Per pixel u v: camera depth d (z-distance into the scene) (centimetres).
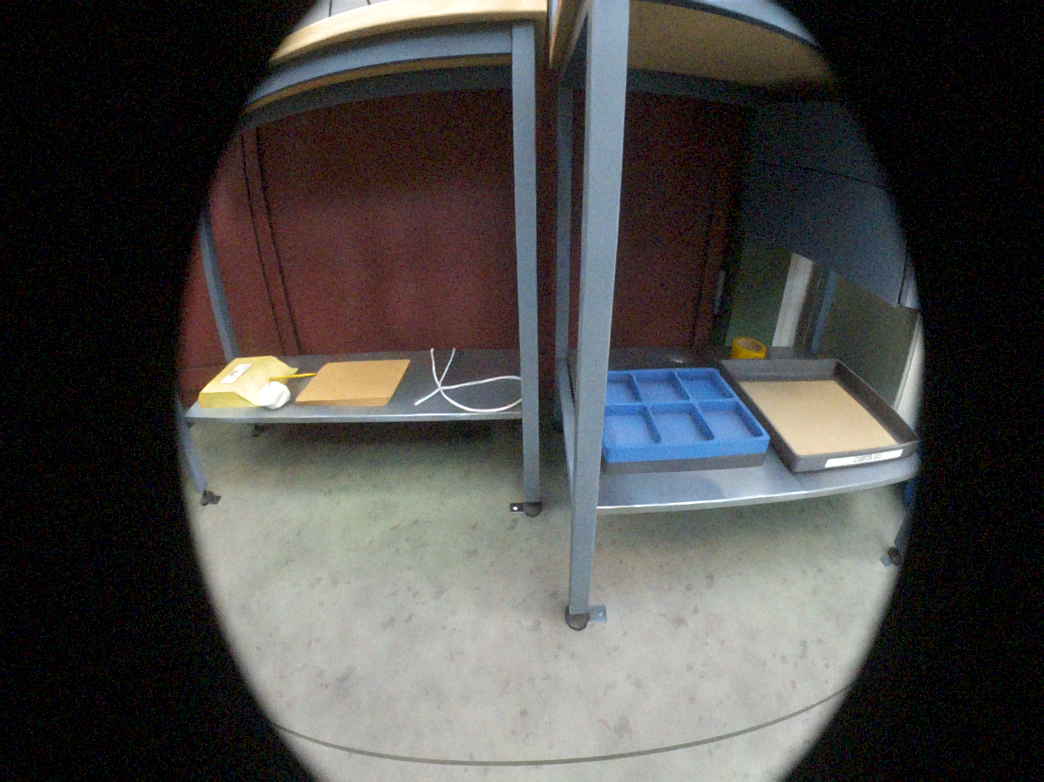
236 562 75.0
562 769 50.7
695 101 95.4
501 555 82.1
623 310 120.9
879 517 85.8
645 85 80.5
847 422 78.0
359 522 88.3
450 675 61.5
